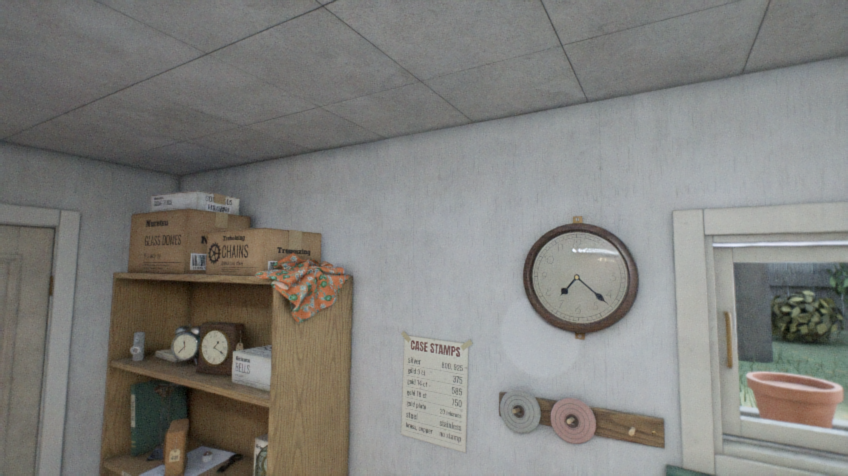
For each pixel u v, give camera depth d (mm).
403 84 938
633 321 945
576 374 997
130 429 1565
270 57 823
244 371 1221
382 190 1332
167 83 947
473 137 1184
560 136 1060
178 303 1734
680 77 891
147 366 1433
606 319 937
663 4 647
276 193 1585
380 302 1302
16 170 1439
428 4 653
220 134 1309
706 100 907
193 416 1712
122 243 1713
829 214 784
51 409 1489
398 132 1272
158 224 1465
